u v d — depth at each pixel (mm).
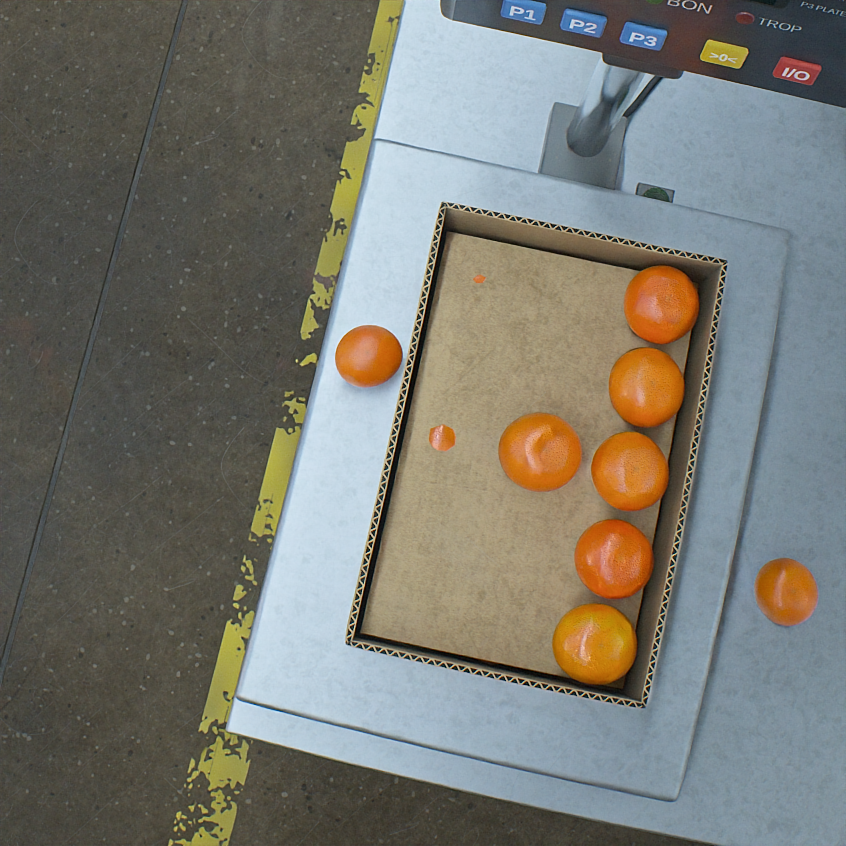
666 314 925
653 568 925
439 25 1196
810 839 998
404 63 1191
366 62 2035
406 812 1774
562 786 1032
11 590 1904
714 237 1028
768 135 1140
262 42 2060
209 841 1791
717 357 1006
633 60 834
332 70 2038
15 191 2045
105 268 2002
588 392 959
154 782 1819
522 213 1049
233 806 1799
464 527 946
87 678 1863
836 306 1099
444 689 970
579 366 965
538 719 958
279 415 1924
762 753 1020
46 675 1870
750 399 996
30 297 2003
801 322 1099
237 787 1806
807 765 1013
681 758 939
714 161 1140
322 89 2033
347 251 1058
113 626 1877
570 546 935
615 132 1109
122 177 2033
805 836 999
